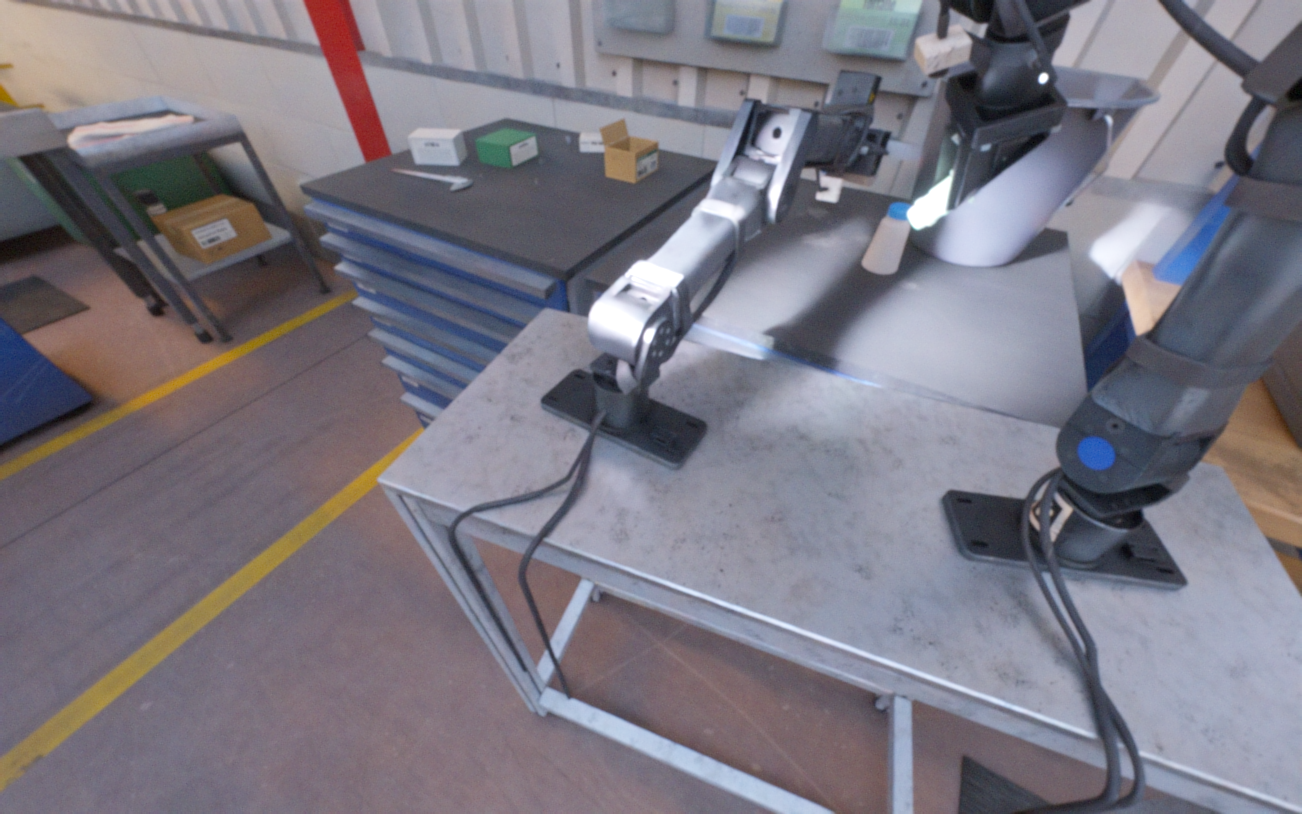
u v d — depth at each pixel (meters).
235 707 1.156
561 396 0.553
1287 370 0.658
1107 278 1.029
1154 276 0.919
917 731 1.156
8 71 3.225
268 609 1.323
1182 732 0.339
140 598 1.335
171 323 2.243
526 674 0.937
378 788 1.054
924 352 0.695
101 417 1.812
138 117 2.013
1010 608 0.399
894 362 0.676
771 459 0.507
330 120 1.939
